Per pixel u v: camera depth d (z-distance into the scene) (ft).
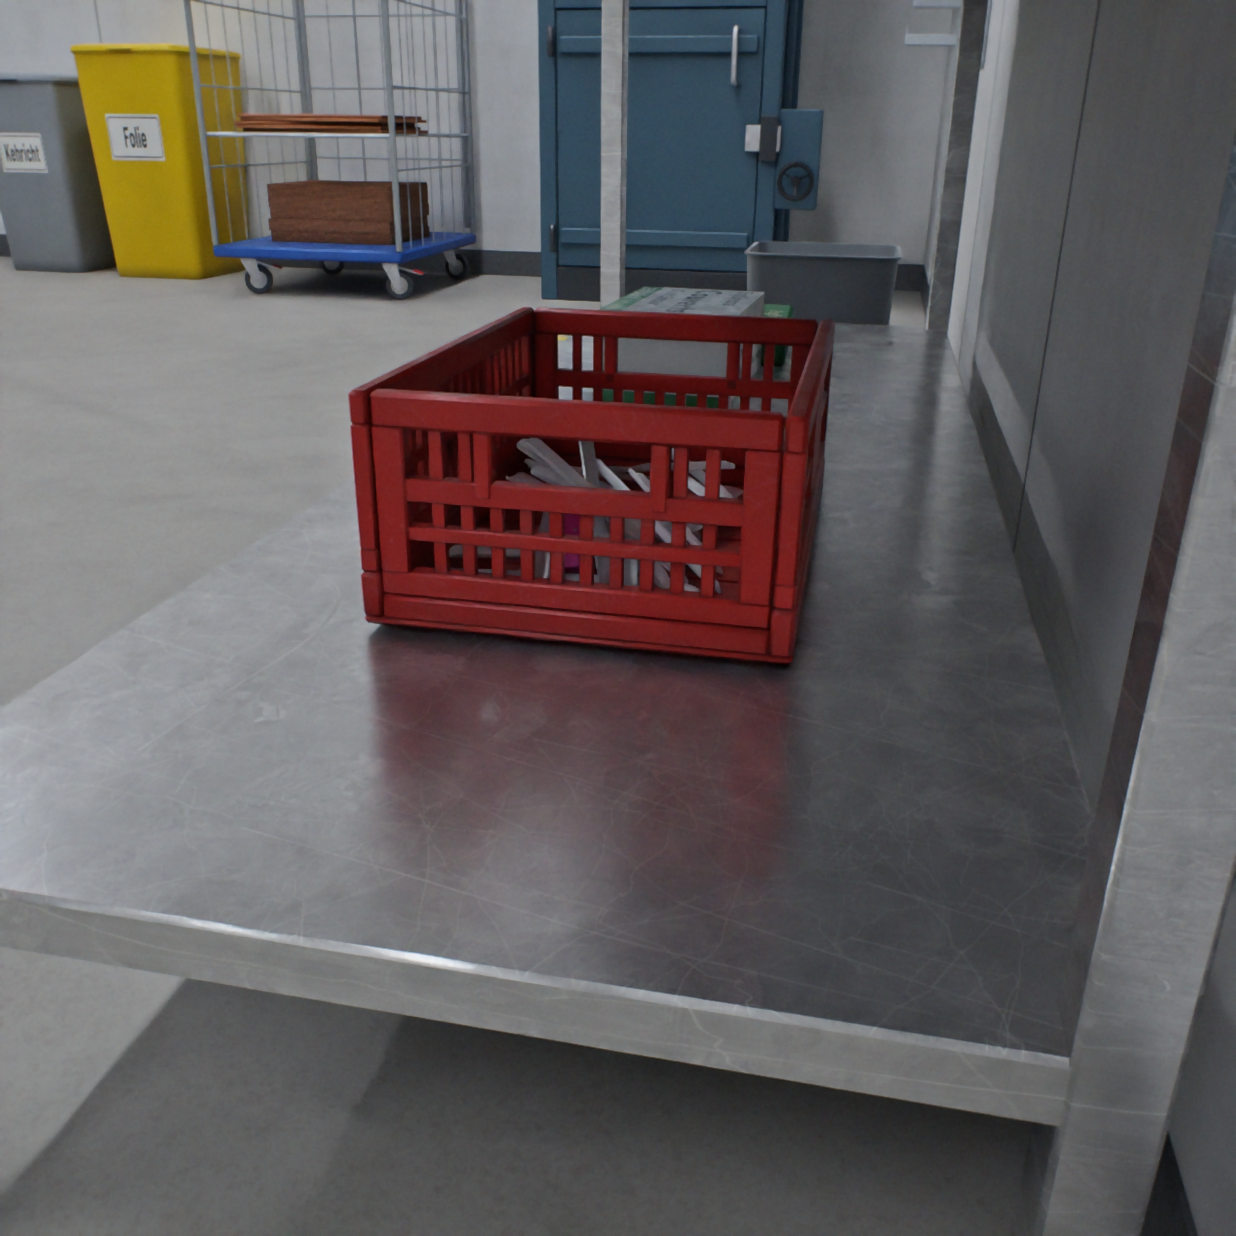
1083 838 1.904
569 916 1.702
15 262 15.695
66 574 5.217
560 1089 2.457
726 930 1.676
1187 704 1.230
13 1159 2.276
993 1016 1.519
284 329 11.488
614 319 3.524
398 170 12.780
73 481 6.565
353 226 13.707
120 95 14.233
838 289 7.210
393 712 2.287
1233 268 1.090
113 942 1.729
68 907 1.723
